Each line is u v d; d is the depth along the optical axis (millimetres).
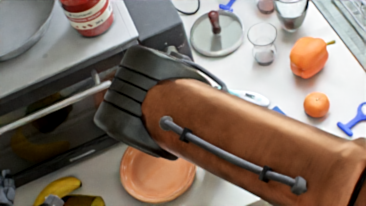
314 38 1137
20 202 1141
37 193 1145
